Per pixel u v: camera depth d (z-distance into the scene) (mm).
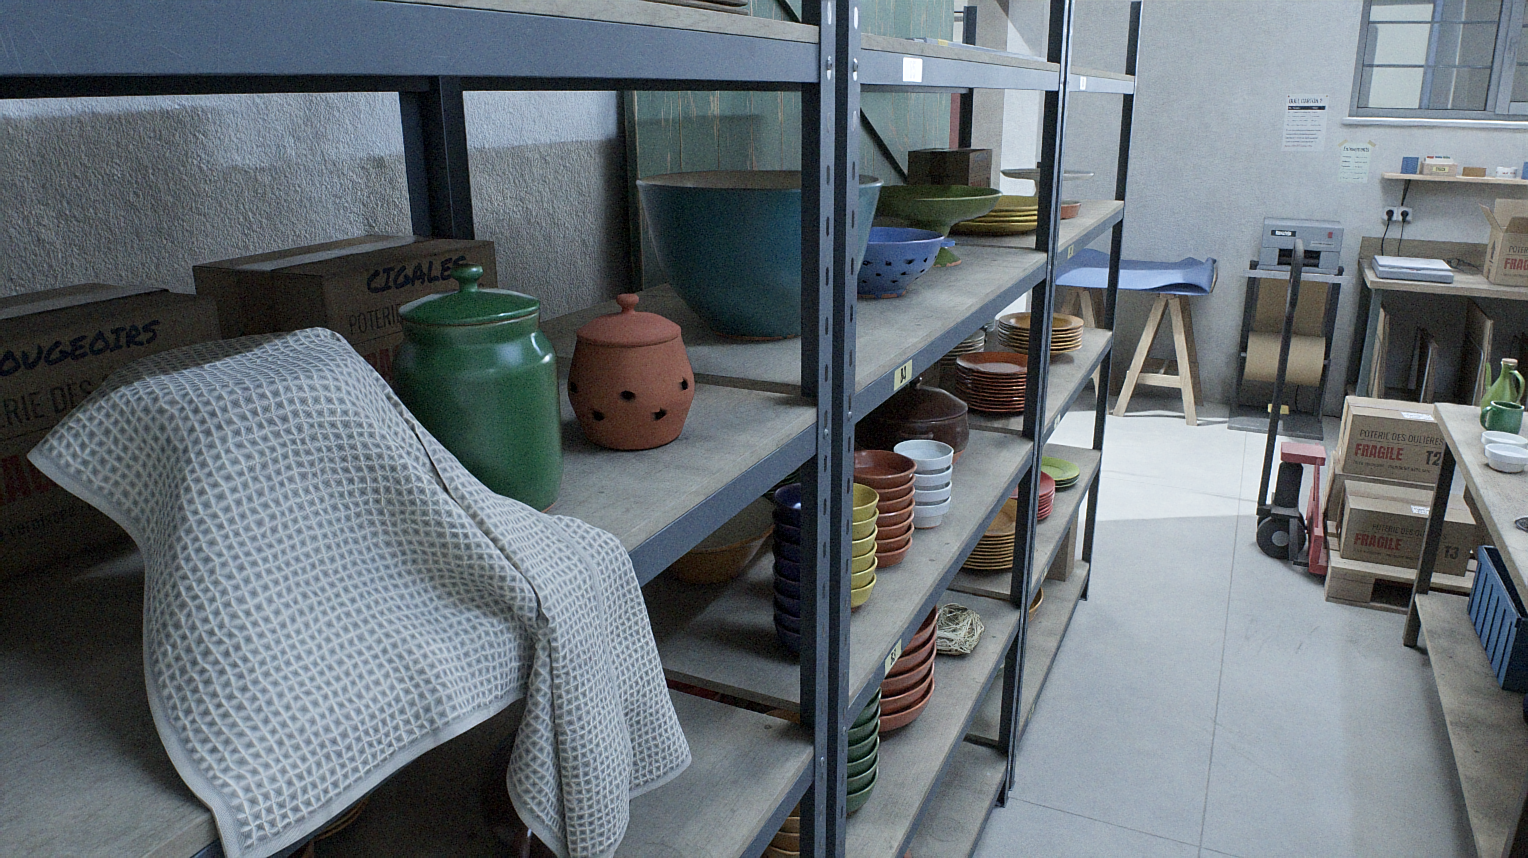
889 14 3021
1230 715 2933
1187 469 4890
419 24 522
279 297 927
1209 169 5617
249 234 1252
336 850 1038
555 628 659
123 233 1106
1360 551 3561
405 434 647
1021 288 1947
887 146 3091
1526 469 2526
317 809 511
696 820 1085
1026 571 2393
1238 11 5333
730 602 1560
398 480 600
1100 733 2863
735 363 1265
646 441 948
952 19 3588
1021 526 2375
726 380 1210
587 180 1870
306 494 570
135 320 751
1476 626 2970
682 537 852
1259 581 3749
